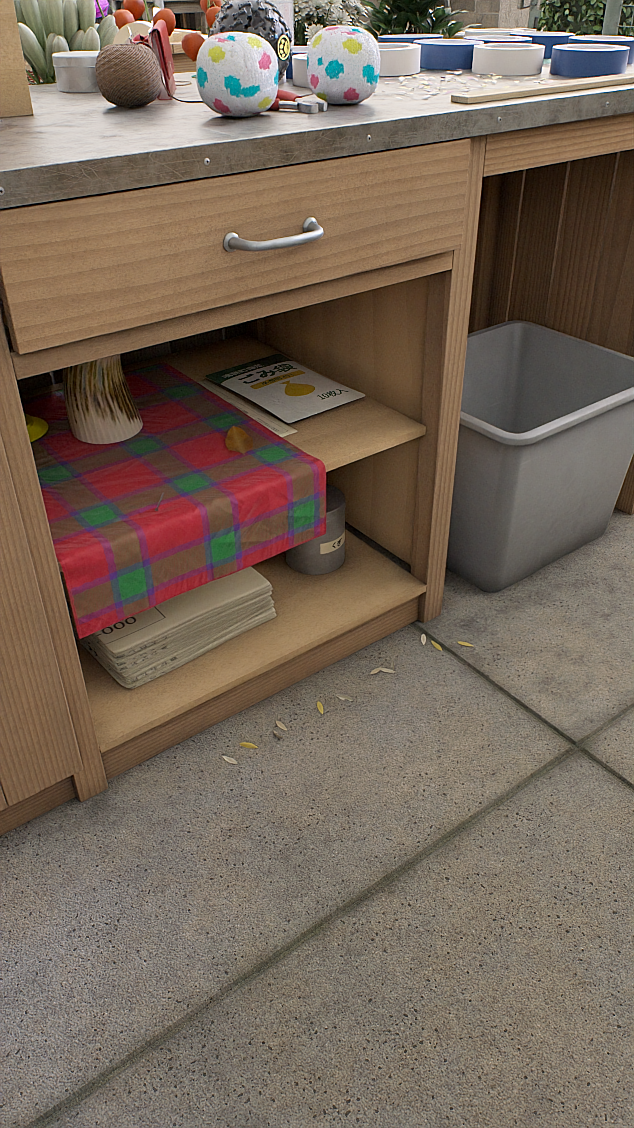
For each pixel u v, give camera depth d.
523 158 1.201
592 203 1.745
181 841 1.203
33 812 1.230
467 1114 0.918
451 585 1.688
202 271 0.959
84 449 1.324
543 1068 0.955
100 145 0.884
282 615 1.470
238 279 0.991
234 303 1.024
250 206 0.958
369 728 1.377
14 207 0.812
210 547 1.215
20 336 0.868
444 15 1.727
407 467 1.489
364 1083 0.943
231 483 1.235
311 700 1.429
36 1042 0.981
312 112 1.054
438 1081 0.945
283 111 1.070
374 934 1.087
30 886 1.146
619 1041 0.978
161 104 1.128
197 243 0.939
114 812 1.245
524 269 1.942
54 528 1.142
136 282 0.917
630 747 1.340
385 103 1.122
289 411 1.409
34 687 1.085
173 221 0.911
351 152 1.001
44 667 1.080
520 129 1.173
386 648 1.535
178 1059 0.965
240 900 1.127
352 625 1.460
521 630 1.574
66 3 1.345
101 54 1.067
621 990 1.026
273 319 1.660
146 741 1.305
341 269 1.075
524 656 1.516
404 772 1.302
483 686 1.454
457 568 1.705
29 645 1.050
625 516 1.890
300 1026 0.994
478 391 1.869
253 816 1.237
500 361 1.875
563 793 1.268
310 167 0.981
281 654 1.388
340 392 1.468
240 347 1.668
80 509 1.180
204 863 1.174
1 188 0.790
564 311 1.895
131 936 1.087
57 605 1.070
